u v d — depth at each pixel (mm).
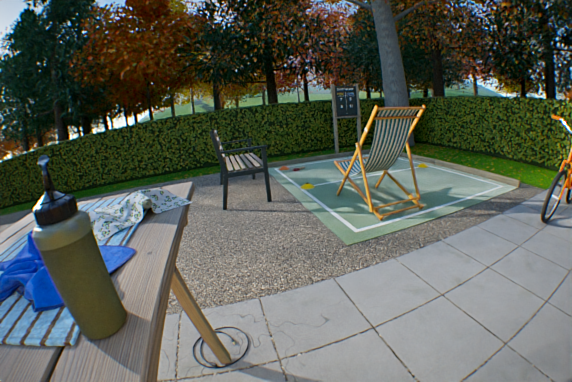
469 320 960
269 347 1014
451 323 976
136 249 397
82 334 198
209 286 1483
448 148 5439
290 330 1107
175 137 5157
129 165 5002
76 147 4490
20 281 220
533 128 3242
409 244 1732
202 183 4138
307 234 2074
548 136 2995
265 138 5767
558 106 2677
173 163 5279
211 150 5471
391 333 1007
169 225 495
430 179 3176
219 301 1343
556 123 2767
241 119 5512
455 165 3523
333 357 931
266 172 2840
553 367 537
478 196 2404
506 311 929
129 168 4990
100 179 4818
